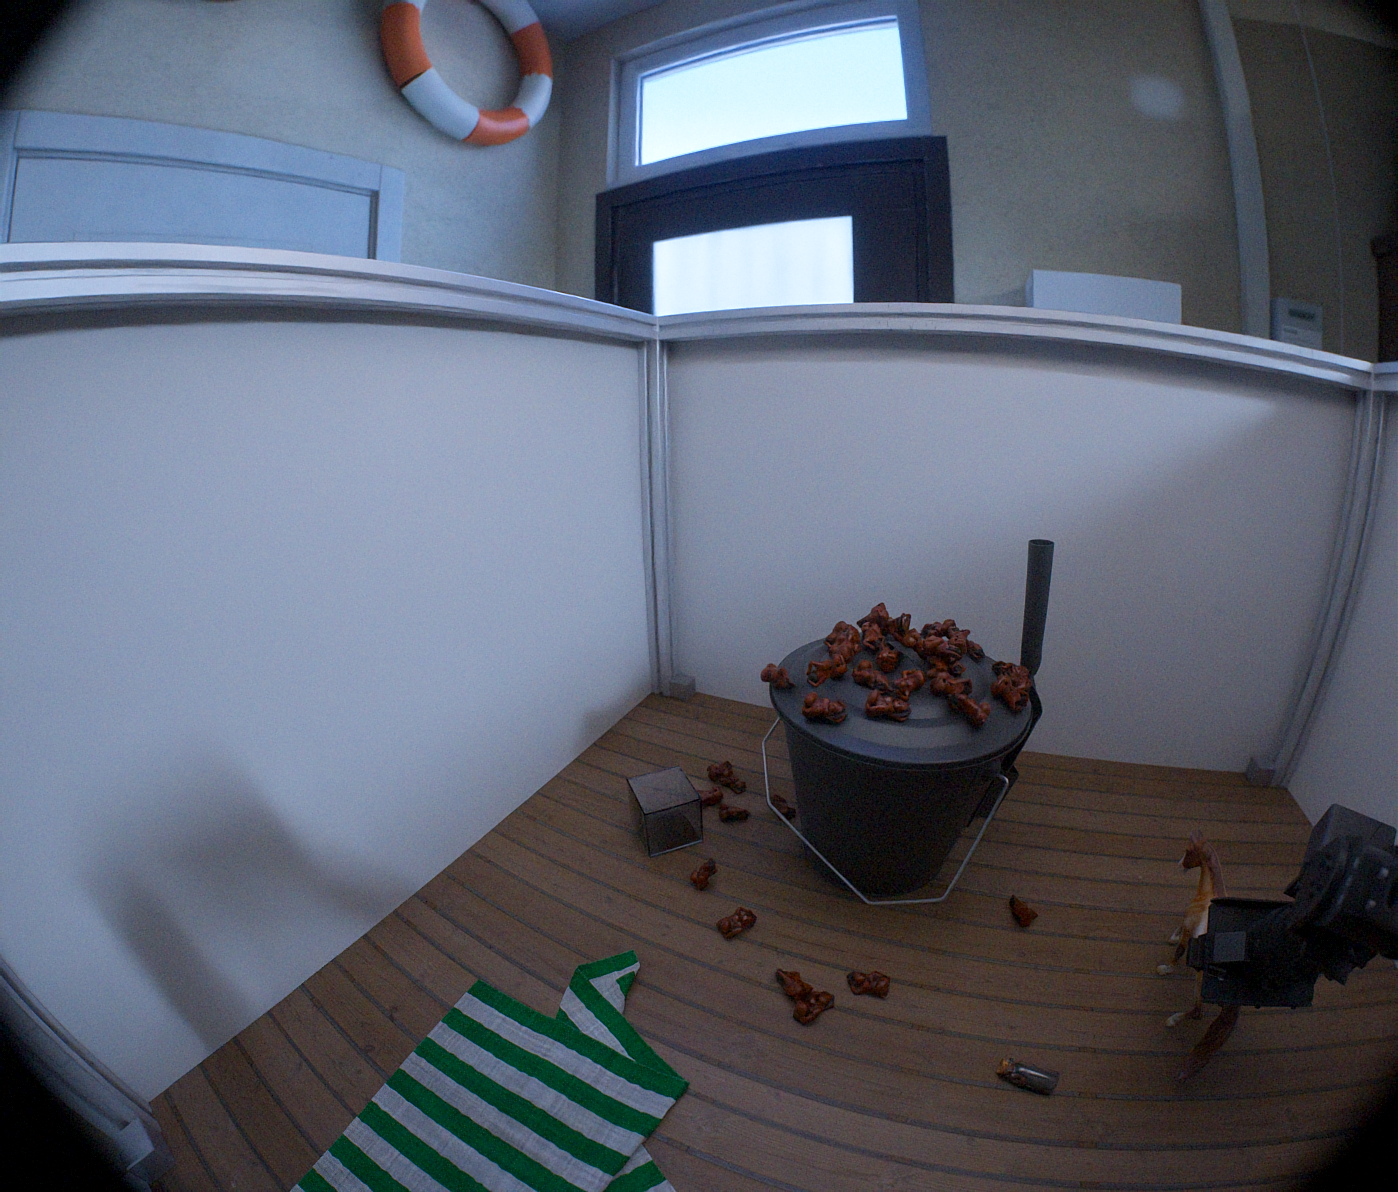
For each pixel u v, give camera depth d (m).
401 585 0.506
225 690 0.328
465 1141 0.254
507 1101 0.296
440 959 0.435
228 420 0.315
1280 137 0.588
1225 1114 0.190
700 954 0.478
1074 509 0.681
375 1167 0.208
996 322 0.638
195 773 0.296
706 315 0.799
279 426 0.360
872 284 1.152
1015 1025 0.355
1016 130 0.889
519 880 0.564
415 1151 0.233
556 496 0.727
